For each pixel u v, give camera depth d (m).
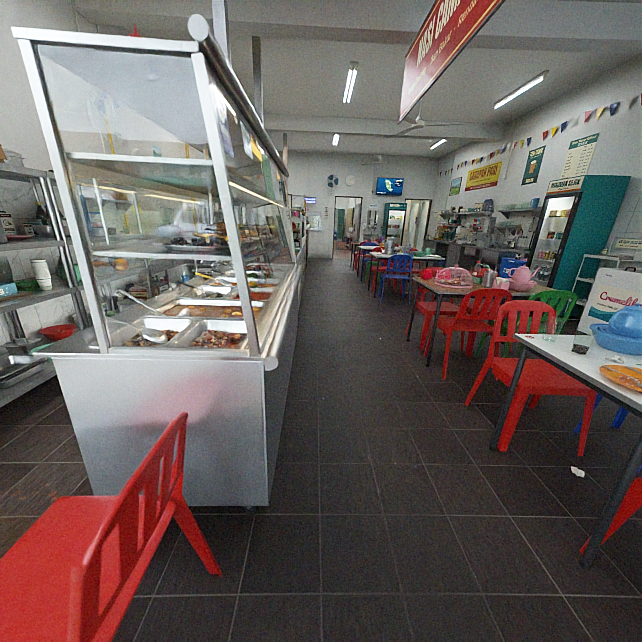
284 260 3.180
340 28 2.977
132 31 3.672
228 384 0.996
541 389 1.654
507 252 5.420
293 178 9.796
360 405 2.155
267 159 1.619
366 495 1.449
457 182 8.394
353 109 5.820
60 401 2.086
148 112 1.107
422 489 1.495
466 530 1.306
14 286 1.909
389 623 0.998
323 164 9.675
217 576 1.107
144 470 0.562
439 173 9.647
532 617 1.032
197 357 0.959
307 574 1.122
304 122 6.279
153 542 0.798
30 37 0.676
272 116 6.230
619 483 1.055
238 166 2.163
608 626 1.022
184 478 1.134
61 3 2.753
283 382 1.678
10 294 1.882
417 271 5.580
